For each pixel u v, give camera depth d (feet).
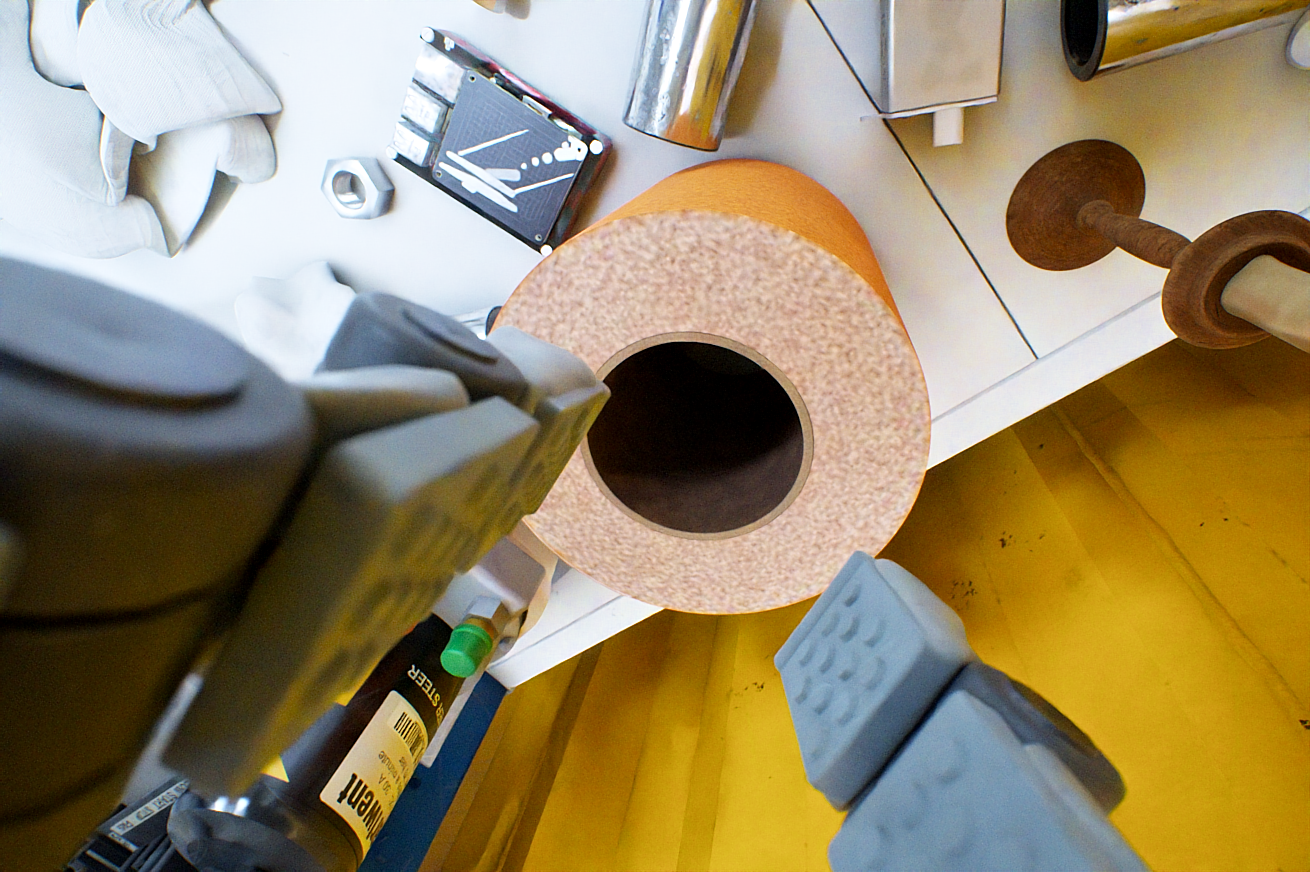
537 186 1.031
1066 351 1.092
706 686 1.922
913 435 0.675
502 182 1.037
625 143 1.050
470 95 0.981
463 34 1.012
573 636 1.647
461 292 1.230
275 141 1.148
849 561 0.235
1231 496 1.126
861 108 0.969
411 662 1.029
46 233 1.123
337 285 1.181
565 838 1.707
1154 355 1.642
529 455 0.165
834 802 0.184
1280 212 0.572
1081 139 0.940
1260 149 0.910
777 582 0.803
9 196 1.074
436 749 1.322
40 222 1.105
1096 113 0.922
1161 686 0.965
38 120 1.021
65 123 1.049
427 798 1.477
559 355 0.200
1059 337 1.082
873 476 0.706
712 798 1.426
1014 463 1.598
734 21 0.832
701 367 1.213
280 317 1.179
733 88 0.901
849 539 0.753
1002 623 1.382
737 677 1.663
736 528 0.774
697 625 2.227
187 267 1.307
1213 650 0.949
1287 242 0.562
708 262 0.623
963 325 1.100
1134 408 1.440
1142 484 1.261
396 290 1.252
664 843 1.558
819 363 0.654
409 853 1.388
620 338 0.678
